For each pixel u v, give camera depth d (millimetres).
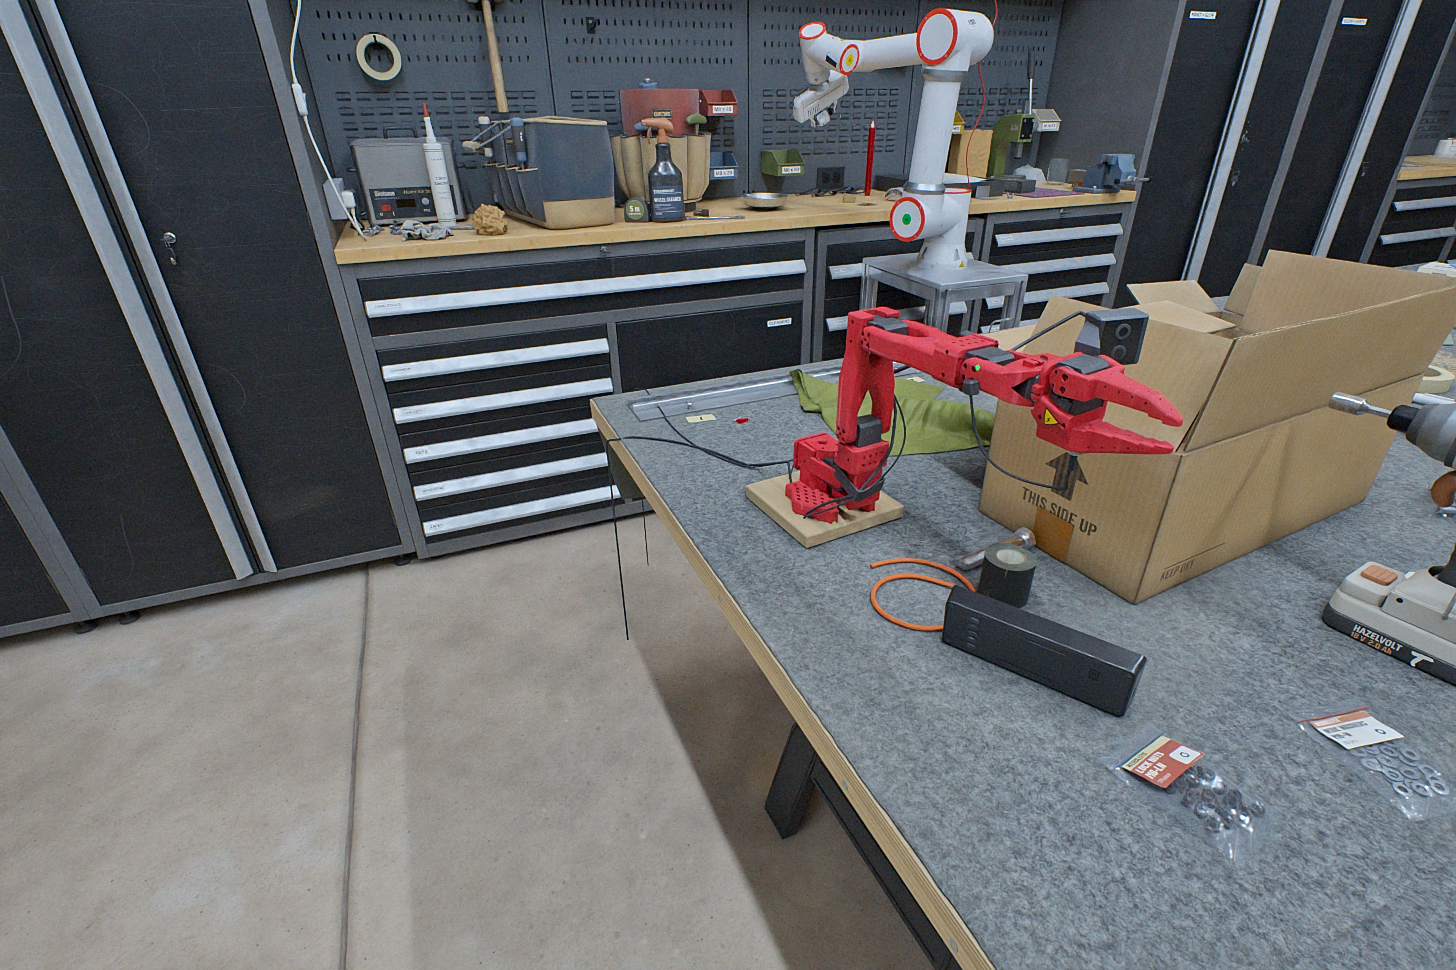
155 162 1545
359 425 1945
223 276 1681
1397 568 779
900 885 1072
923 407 1131
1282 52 2622
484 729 1625
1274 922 447
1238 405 644
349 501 2025
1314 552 808
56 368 1635
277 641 1901
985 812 518
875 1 2481
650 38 2263
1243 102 2631
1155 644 675
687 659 1822
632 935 1219
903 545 830
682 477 986
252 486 1908
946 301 1960
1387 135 3043
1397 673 638
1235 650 666
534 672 1786
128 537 1846
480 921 1243
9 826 1418
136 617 1985
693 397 1224
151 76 1483
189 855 1359
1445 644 620
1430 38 2887
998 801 526
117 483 1783
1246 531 777
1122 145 2646
